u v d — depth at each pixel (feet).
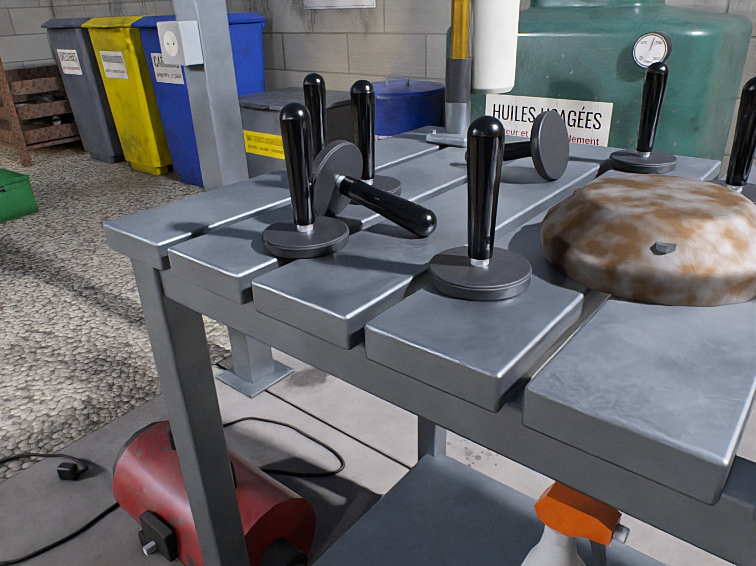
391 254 1.379
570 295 1.163
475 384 0.963
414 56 9.222
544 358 1.073
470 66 2.305
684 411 0.831
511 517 2.986
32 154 14.195
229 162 4.422
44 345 6.010
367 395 5.079
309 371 5.434
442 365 0.995
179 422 1.903
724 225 1.110
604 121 5.395
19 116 12.753
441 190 1.877
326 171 1.499
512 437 1.020
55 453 4.526
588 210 1.229
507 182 1.884
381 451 4.454
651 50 4.896
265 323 1.390
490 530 2.917
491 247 1.195
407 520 2.990
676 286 1.085
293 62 10.916
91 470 4.347
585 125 5.519
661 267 1.090
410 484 3.212
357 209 1.685
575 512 1.942
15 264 7.981
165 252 1.515
